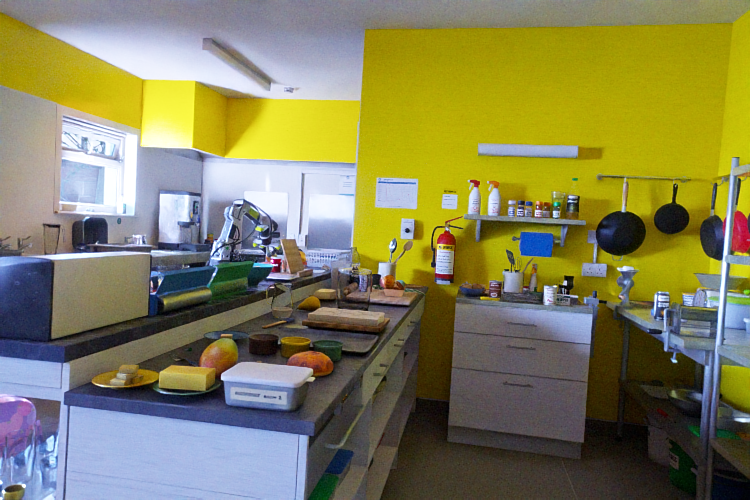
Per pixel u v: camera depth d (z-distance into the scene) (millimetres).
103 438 1201
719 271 3371
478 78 3737
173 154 6354
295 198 6817
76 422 1212
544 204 3601
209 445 1155
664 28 3518
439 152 3800
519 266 3723
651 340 3584
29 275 1222
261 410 1139
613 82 3581
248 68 4983
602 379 3646
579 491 2820
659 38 3525
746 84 3209
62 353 1189
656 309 2818
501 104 3714
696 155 3504
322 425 1149
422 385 3869
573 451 3229
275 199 6859
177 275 1669
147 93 5702
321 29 3928
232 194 6970
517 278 3452
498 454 3216
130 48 4687
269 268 2428
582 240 3643
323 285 3233
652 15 3386
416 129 3825
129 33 4300
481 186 3754
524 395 3207
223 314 1939
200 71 5267
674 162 3529
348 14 3622
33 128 4375
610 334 3629
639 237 3474
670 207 3427
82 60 4857
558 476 2977
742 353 2094
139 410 1160
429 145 3811
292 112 6190
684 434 2611
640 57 3548
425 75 3803
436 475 2891
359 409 1652
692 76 3496
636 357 3603
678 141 3521
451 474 2914
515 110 3699
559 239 3670
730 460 2081
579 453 3223
